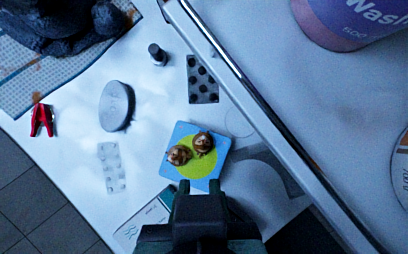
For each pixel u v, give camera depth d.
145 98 0.495
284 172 0.507
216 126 0.501
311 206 1.391
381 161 0.197
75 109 0.492
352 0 0.137
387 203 0.198
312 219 1.389
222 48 0.159
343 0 0.141
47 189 1.345
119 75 0.492
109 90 0.465
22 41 0.434
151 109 0.496
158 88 0.495
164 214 0.468
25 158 1.337
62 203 1.349
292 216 0.511
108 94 0.466
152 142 0.498
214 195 0.177
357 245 0.199
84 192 0.497
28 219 1.347
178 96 0.497
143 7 0.490
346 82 0.195
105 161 0.496
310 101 0.194
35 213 1.347
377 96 0.196
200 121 0.500
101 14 0.422
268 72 0.193
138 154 0.498
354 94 0.195
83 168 0.496
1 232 1.345
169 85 0.496
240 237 0.168
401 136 0.192
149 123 0.497
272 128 0.194
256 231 0.175
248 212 0.508
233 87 0.192
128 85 0.493
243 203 0.507
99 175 0.497
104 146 0.494
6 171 1.336
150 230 0.175
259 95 0.160
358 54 0.194
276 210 0.510
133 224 0.467
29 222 1.347
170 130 0.498
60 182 0.495
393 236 0.199
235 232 0.173
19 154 1.336
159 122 0.497
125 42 0.491
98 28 0.437
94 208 0.498
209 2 0.190
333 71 0.194
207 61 0.191
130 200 0.500
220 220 0.148
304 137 0.195
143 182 0.500
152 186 0.501
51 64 0.486
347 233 0.198
